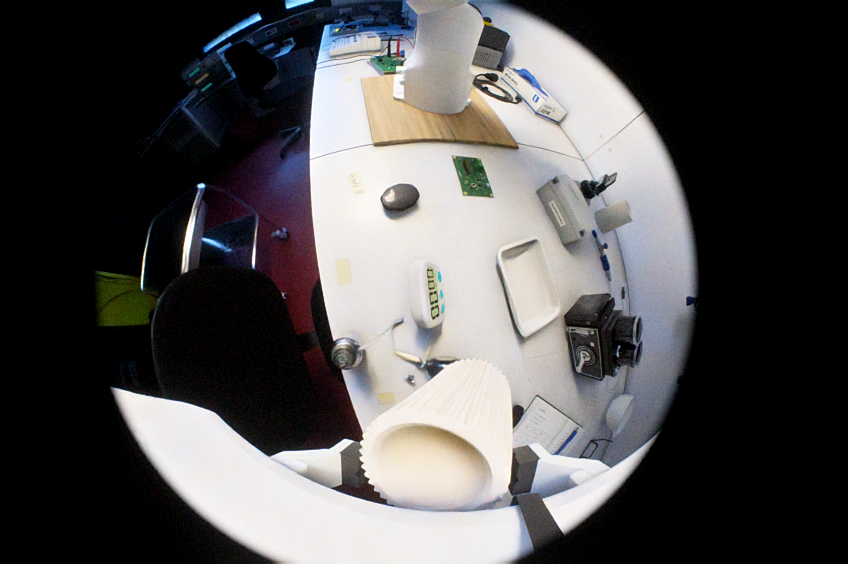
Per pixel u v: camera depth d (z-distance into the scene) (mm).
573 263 254
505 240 252
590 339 180
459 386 72
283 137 1266
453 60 148
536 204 263
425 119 264
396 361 229
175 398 93
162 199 1091
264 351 299
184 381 117
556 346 236
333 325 232
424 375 228
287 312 439
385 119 261
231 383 194
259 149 1249
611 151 184
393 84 280
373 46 300
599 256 260
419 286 179
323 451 52
